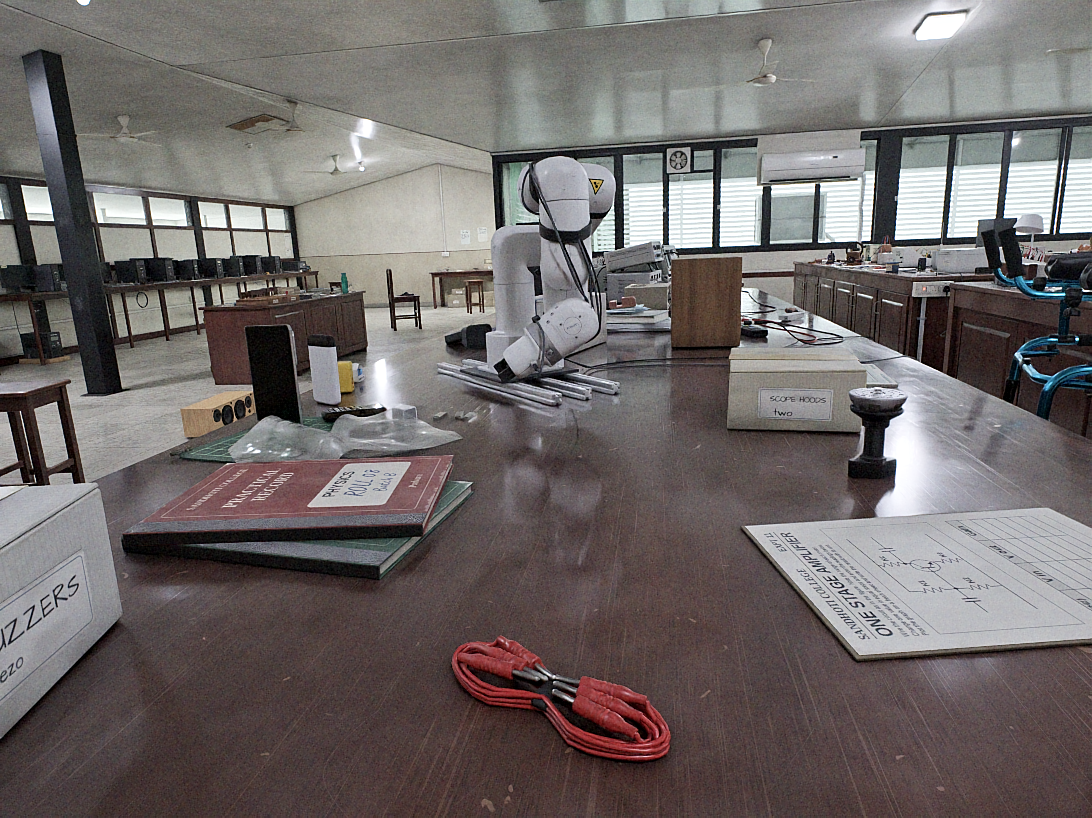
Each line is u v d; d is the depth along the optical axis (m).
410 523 0.614
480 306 13.117
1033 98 7.392
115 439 4.630
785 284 8.802
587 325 1.073
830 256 6.938
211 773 0.359
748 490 0.734
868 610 0.485
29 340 8.468
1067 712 0.379
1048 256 7.000
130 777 0.359
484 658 0.418
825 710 0.388
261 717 0.402
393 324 10.520
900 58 6.456
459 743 0.374
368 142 11.203
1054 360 2.717
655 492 0.739
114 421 5.168
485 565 0.584
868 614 0.479
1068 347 2.626
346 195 14.780
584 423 1.040
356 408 1.132
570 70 6.660
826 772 0.343
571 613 0.502
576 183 1.035
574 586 0.542
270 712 0.406
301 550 0.597
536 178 1.069
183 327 11.560
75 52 5.780
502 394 1.274
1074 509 0.650
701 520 0.660
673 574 0.555
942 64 6.584
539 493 0.751
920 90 7.170
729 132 8.341
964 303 3.475
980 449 0.840
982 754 0.351
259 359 1.103
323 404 1.250
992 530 0.606
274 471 0.781
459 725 0.388
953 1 5.491
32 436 3.099
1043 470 0.759
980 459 0.803
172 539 0.618
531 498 0.737
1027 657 0.429
